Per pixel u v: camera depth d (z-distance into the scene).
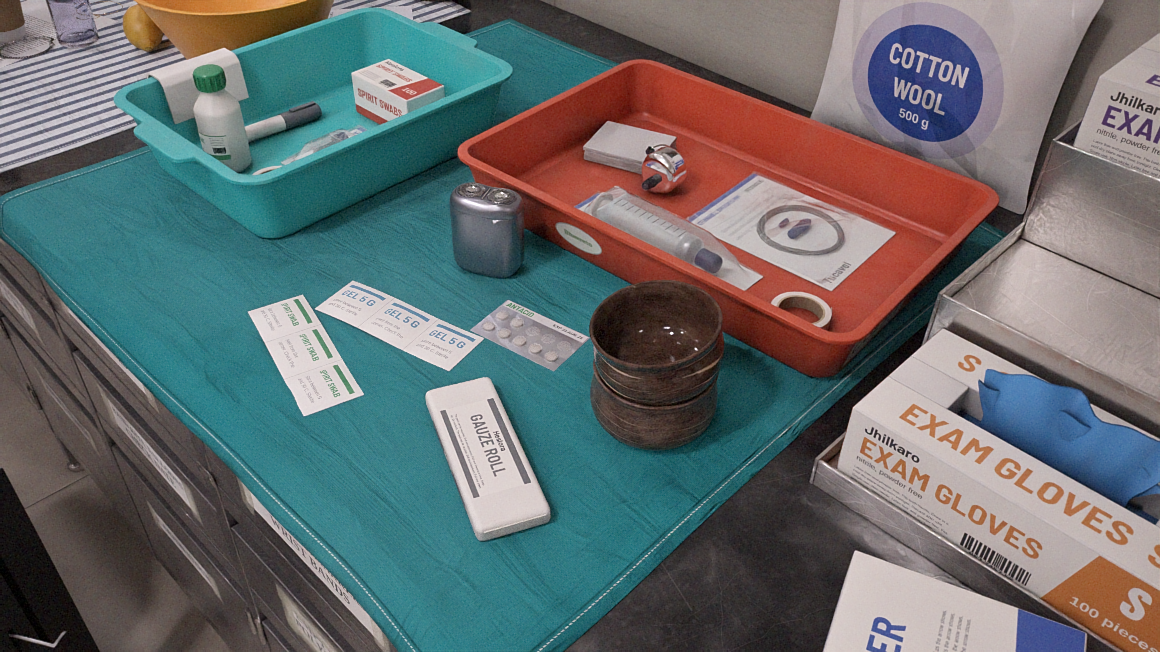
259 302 0.877
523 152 1.036
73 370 1.305
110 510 1.752
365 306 0.867
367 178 0.991
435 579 0.651
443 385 0.799
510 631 0.624
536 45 1.319
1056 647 0.574
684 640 0.623
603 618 0.634
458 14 1.396
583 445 0.750
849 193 1.024
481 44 1.317
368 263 0.927
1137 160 0.738
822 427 0.773
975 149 1.004
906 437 0.653
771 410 0.785
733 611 0.641
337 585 0.836
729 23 1.224
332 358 0.819
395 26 1.172
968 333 0.737
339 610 0.875
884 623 0.584
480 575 0.656
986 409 0.671
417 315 0.862
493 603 0.639
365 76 1.113
